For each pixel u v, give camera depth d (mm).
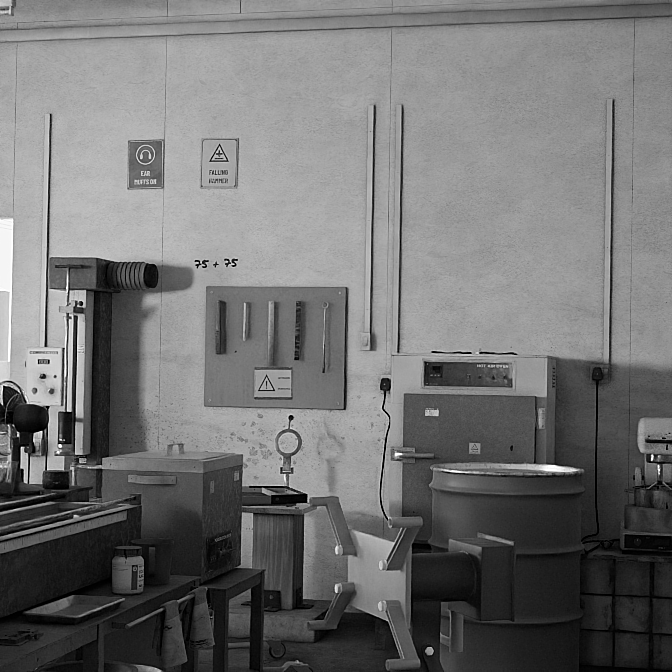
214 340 7084
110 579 4206
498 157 6803
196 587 4221
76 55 7312
